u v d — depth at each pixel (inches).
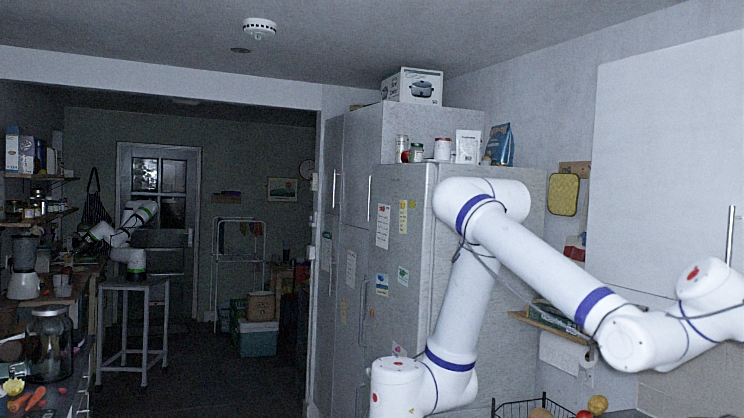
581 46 91.77
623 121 67.05
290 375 186.26
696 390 71.02
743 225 53.38
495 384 94.07
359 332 107.40
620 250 66.96
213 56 119.59
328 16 87.07
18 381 75.02
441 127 113.72
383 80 123.23
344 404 125.85
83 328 159.33
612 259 68.08
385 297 100.38
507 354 94.65
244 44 107.65
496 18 84.37
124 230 164.55
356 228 121.34
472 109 122.49
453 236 89.16
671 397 74.31
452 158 94.93
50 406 71.49
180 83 133.00
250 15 88.55
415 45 102.36
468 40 97.38
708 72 57.11
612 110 68.68
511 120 109.04
